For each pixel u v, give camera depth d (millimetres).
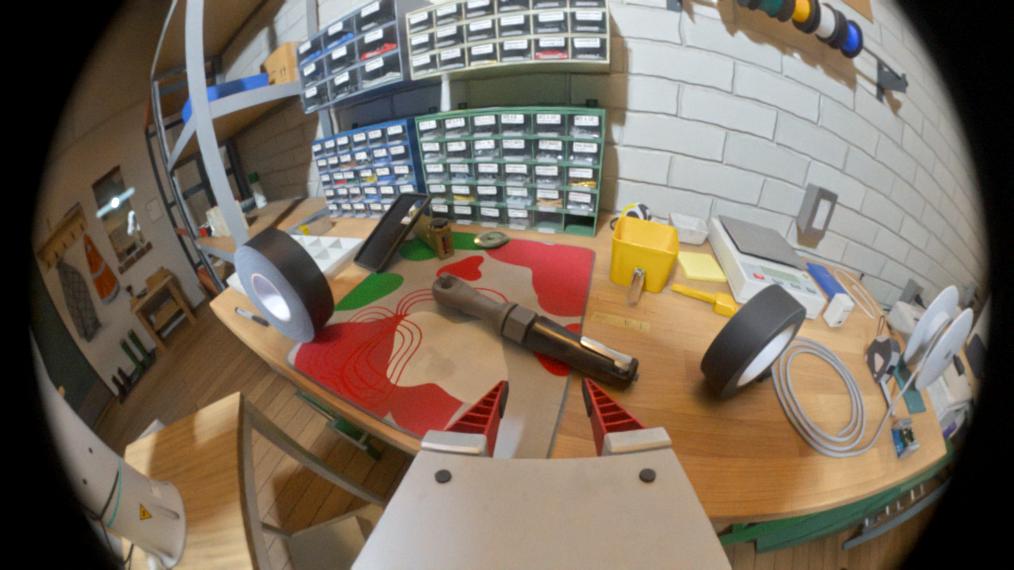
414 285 395
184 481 158
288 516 673
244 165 944
